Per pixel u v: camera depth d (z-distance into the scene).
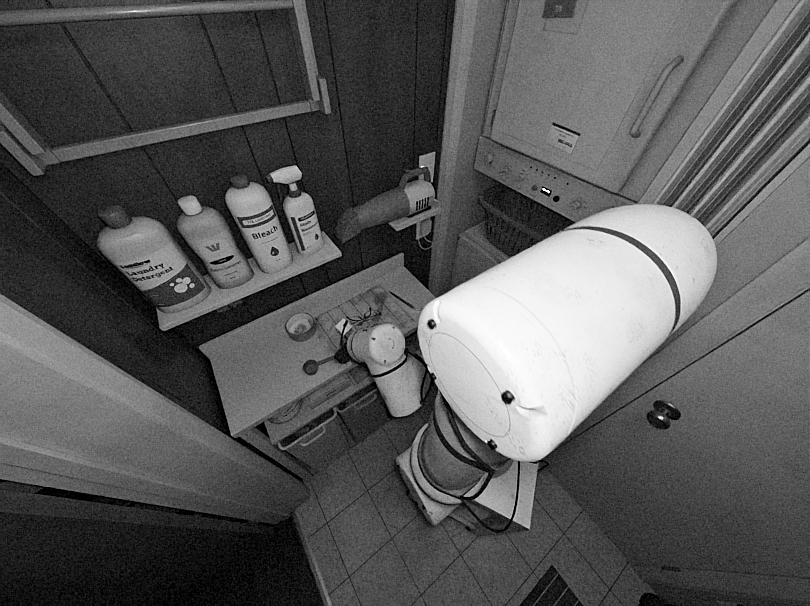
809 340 0.548
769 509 0.731
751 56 0.423
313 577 1.271
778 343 0.586
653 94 0.601
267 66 0.621
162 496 0.714
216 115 0.623
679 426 0.833
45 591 0.613
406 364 0.716
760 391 0.643
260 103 0.654
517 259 0.210
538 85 0.813
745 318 0.605
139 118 0.559
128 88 0.527
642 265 0.190
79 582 0.665
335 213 0.953
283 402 0.891
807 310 0.534
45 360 0.381
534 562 1.303
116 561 0.701
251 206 0.674
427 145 0.997
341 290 1.160
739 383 0.669
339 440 1.403
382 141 0.889
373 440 1.644
